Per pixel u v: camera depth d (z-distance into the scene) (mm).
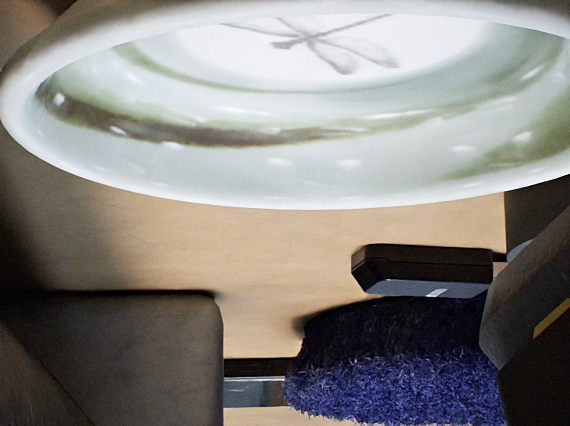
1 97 215
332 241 399
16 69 206
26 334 450
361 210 369
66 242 399
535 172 254
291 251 410
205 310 452
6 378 267
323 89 256
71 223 380
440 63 245
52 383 360
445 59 243
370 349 465
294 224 382
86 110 242
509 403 79
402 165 266
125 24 189
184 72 246
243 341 542
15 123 224
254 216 374
